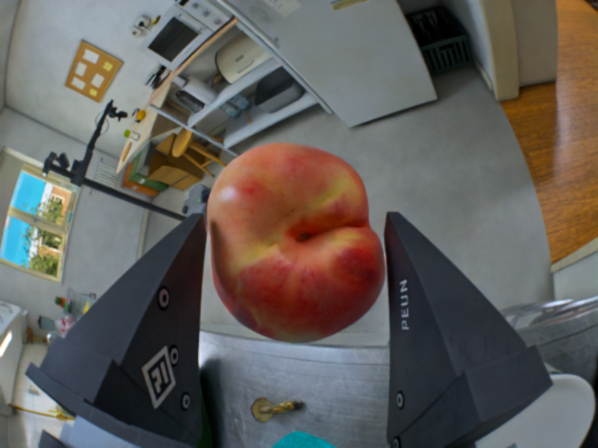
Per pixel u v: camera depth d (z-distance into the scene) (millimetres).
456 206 1036
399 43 885
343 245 98
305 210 103
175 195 2646
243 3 728
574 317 125
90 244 2276
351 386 243
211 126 2357
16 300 1313
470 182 1019
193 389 83
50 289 1733
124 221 2703
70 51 1141
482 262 903
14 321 768
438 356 54
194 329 93
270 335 103
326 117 1654
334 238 102
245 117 1942
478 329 53
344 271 93
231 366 348
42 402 500
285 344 305
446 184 1089
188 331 88
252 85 1901
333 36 889
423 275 73
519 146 890
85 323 54
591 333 104
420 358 64
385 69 1035
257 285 93
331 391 253
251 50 1285
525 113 883
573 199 670
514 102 928
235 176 102
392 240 99
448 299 64
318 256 98
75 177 1189
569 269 509
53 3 627
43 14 651
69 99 1623
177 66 1205
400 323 85
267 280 93
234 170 105
